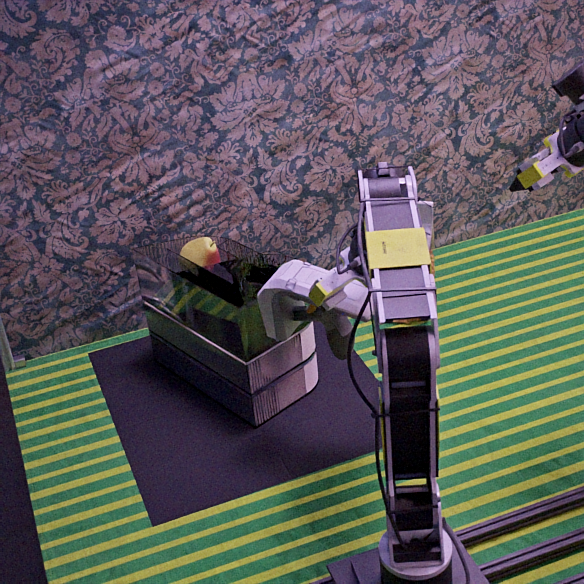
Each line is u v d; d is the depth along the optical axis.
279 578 1.414
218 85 1.784
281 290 1.489
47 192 1.767
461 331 1.875
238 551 1.463
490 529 1.431
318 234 2.012
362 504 1.522
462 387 1.737
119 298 1.921
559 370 1.753
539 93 2.037
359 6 1.807
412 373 1.116
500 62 1.969
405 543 1.277
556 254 2.075
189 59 1.742
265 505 1.537
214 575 1.429
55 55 1.658
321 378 1.791
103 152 1.768
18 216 1.770
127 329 1.961
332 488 1.556
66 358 1.910
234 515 1.525
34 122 1.699
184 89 1.765
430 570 1.264
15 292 1.838
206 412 1.738
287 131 1.877
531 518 1.450
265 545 1.469
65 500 1.584
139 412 1.753
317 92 1.860
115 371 1.861
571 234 2.137
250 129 1.848
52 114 1.704
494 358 1.798
